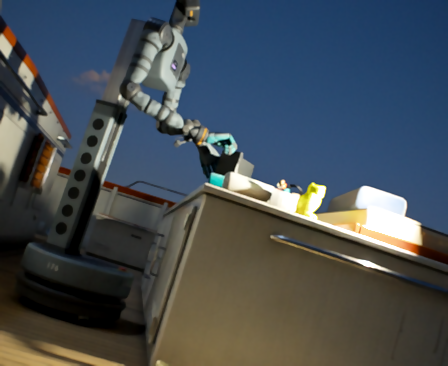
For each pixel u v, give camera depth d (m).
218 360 1.511
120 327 1.985
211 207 1.547
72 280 1.766
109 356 1.492
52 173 4.041
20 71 2.462
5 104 2.407
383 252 1.649
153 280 2.362
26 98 2.709
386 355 1.615
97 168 2.015
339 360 1.583
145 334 1.989
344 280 1.609
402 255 1.641
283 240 1.533
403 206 1.894
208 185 1.537
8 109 2.476
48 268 1.771
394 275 1.578
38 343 1.382
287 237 1.533
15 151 2.815
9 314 1.601
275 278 1.566
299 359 1.559
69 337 1.563
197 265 1.523
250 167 2.120
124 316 2.265
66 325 1.714
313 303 1.583
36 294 1.767
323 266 1.600
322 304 1.588
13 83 2.419
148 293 2.357
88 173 1.984
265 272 1.562
